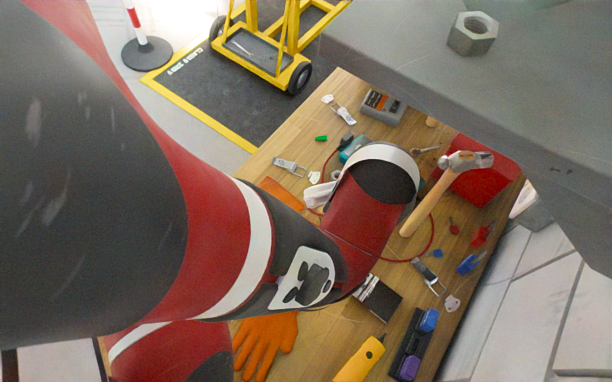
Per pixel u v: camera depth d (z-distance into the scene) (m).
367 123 1.084
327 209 0.527
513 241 0.856
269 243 0.225
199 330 0.434
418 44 0.300
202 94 2.222
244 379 0.739
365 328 0.803
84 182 0.112
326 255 0.322
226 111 2.170
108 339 0.439
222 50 2.265
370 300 0.817
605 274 0.468
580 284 0.515
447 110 0.282
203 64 2.342
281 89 2.282
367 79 0.307
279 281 0.249
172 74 2.284
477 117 0.271
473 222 0.945
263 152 1.012
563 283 0.552
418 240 0.911
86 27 0.154
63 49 0.122
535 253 0.703
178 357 0.413
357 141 0.997
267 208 0.239
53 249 0.109
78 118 0.114
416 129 1.084
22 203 0.101
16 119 0.101
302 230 0.278
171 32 2.470
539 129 0.263
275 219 0.238
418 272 0.868
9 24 0.113
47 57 0.115
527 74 0.290
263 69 2.168
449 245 0.910
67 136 0.110
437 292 0.851
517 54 0.300
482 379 0.601
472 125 0.278
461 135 0.892
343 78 1.168
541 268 0.643
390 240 0.907
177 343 0.418
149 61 2.287
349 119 1.077
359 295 0.825
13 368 0.258
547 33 0.314
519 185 1.008
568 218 0.438
